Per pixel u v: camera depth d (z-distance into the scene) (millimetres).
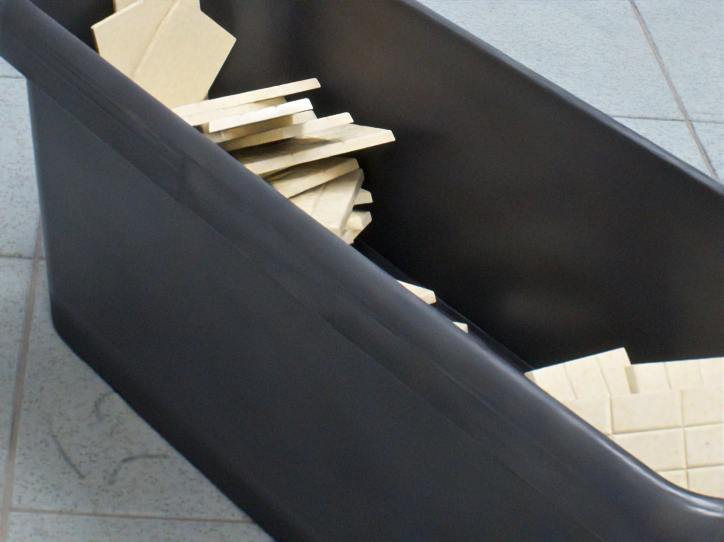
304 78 1190
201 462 1030
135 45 1132
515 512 814
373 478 896
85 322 1095
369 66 1142
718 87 1577
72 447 1041
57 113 1051
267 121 1094
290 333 919
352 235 1092
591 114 1013
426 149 1114
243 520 1009
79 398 1082
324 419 916
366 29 1140
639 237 997
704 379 893
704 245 964
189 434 1032
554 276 1048
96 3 1127
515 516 815
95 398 1085
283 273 882
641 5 1711
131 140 960
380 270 845
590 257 1025
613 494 736
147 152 950
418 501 872
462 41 1080
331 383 902
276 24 1199
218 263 955
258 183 899
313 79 1173
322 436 922
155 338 1032
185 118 1071
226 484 1014
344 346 885
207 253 961
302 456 943
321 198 1083
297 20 1189
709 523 718
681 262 977
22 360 1111
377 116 1143
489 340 1089
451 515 853
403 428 865
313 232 867
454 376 798
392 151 1136
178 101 1160
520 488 807
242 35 1203
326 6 1166
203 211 925
